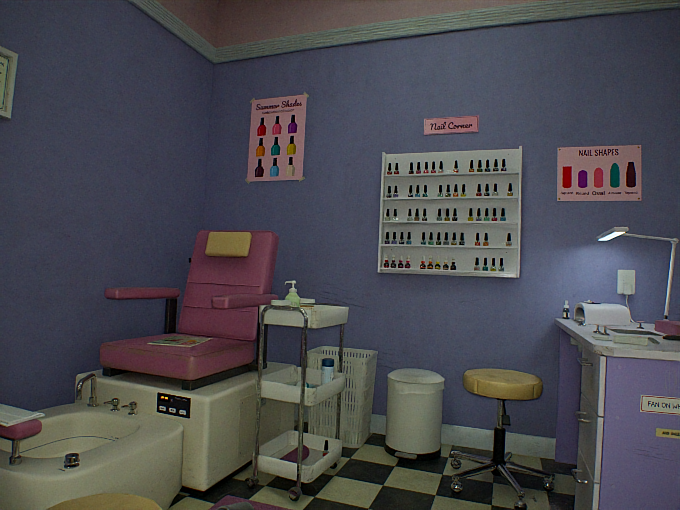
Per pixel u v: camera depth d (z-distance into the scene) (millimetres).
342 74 2974
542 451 2425
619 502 1291
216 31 3345
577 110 2477
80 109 2285
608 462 1309
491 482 2101
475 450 2513
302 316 1903
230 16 3310
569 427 2353
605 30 2446
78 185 2294
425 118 2769
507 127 2602
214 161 3277
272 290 3056
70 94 2225
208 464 1836
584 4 2465
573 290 2436
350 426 2488
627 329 1903
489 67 2654
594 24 2467
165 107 2876
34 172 2064
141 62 2665
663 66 2337
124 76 2548
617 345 1347
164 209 2903
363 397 2491
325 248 2943
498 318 2560
